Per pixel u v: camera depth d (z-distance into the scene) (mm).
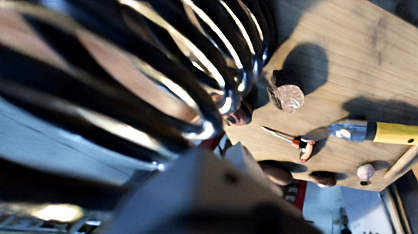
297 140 339
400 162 389
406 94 246
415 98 252
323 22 171
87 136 83
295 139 338
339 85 234
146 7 69
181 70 72
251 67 129
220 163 58
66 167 1816
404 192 1047
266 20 161
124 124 55
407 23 171
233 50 112
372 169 415
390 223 1132
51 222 2973
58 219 3021
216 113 94
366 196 1356
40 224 4176
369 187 579
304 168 460
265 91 245
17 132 1291
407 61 204
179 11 75
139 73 269
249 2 132
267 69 216
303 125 308
